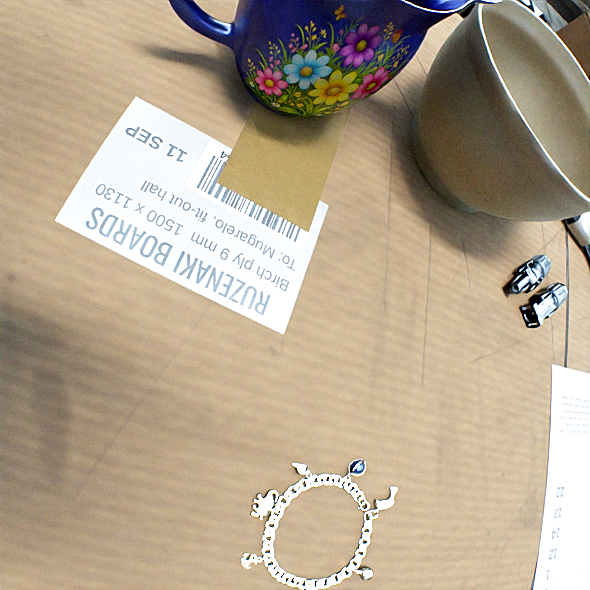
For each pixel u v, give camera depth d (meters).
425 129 0.277
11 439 0.163
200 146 0.236
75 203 0.199
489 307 0.314
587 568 0.319
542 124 0.321
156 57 0.235
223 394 0.212
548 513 0.303
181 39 0.246
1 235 0.179
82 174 0.203
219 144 0.241
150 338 0.202
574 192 0.214
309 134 0.272
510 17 0.265
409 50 0.198
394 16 0.166
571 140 0.305
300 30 0.182
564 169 0.308
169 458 0.193
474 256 0.318
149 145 0.222
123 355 0.195
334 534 0.220
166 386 0.201
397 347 0.266
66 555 0.161
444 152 0.263
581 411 0.349
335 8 0.170
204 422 0.205
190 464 0.197
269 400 0.222
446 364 0.282
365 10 0.166
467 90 0.224
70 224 0.196
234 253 0.231
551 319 0.352
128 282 0.203
